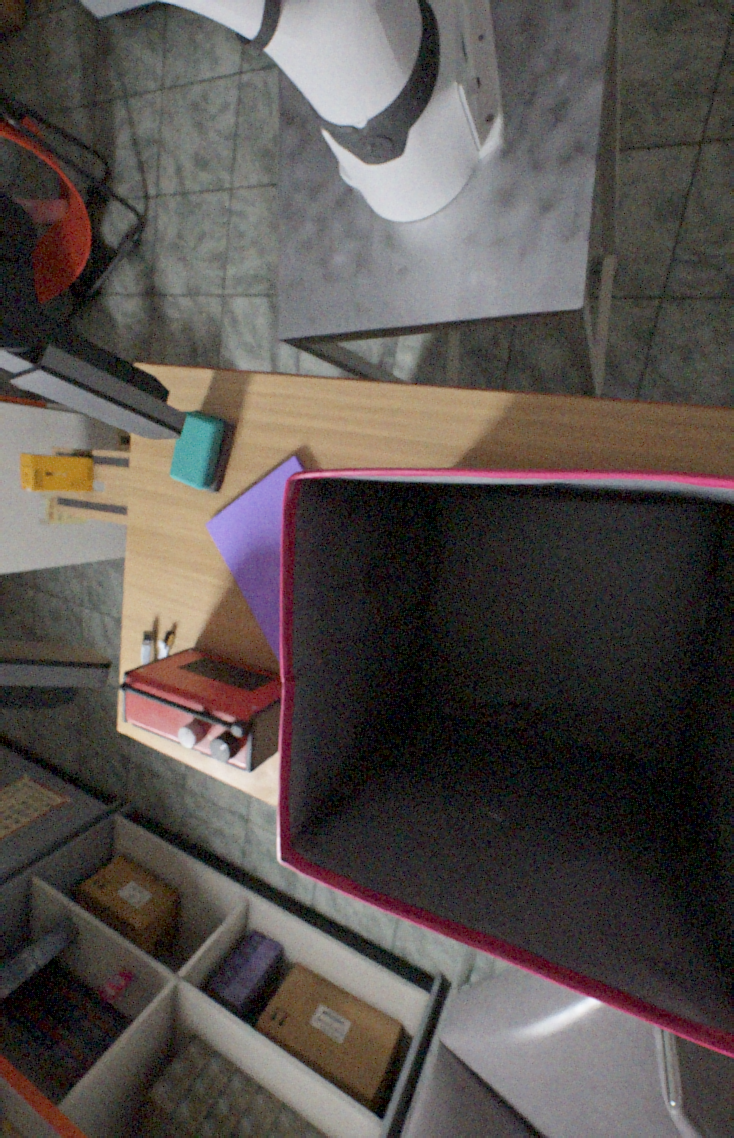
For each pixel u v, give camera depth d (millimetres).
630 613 472
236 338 1714
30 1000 1737
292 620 317
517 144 513
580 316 534
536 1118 1091
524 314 533
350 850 350
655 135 1160
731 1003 256
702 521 437
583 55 480
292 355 1633
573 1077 1035
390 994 1683
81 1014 1715
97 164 1867
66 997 1760
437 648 558
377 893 316
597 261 1242
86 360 123
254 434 636
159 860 2094
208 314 1749
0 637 2552
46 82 1917
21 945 1906
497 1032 1148
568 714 510
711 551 438
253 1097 1453
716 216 1134
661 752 477
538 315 535
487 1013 1190
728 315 1149
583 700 501
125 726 819
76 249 1816
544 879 330
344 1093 1505
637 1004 256
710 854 342
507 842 365
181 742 574
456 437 530
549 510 487
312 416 598
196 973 1680
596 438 475
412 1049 1476
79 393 123
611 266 1119
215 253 1703
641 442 460
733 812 309
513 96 509
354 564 385
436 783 433
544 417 491
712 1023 247
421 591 526
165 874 2090
